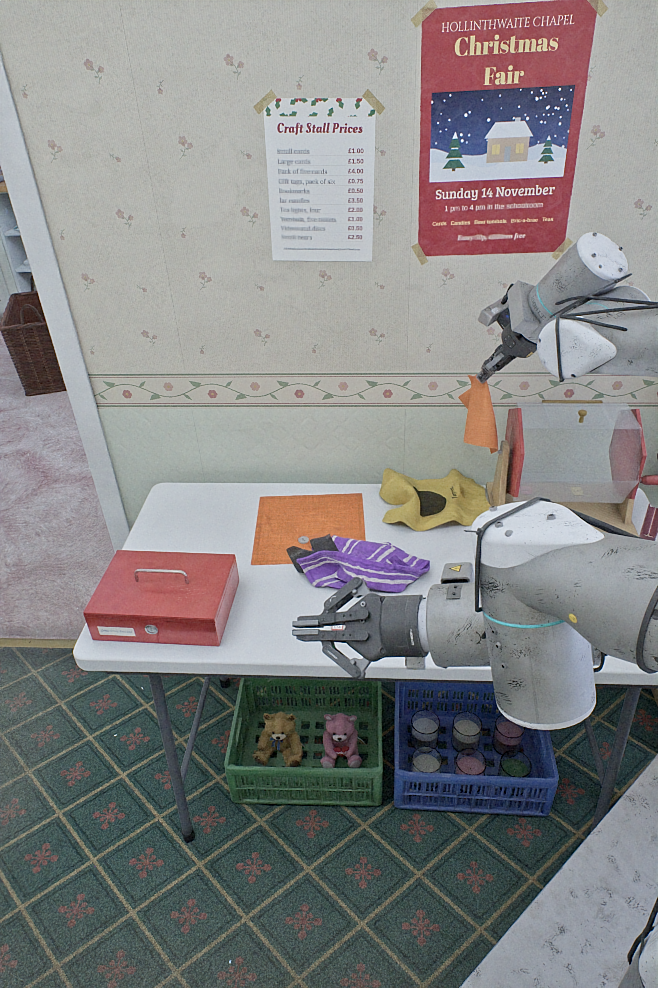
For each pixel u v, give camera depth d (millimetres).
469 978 924
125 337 1543
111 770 1882
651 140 1252
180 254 1425
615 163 1277
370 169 1307
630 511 1490
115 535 1878
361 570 1346
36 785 1853
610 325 993
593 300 1097
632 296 1107
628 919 977
